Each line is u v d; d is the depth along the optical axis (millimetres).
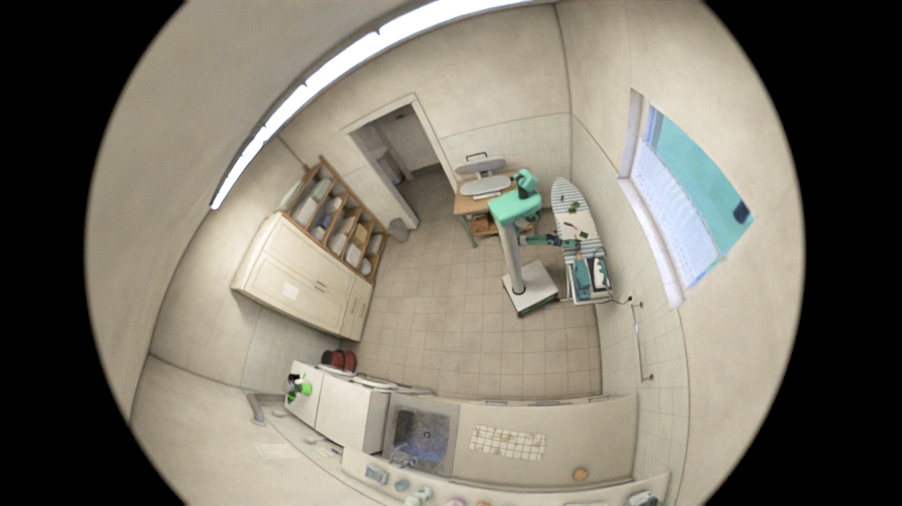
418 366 2479
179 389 563
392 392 1540
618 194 1222
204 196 687
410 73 1671
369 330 3053
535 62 1408
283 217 2008
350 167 2797
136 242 123
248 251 1843
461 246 3267
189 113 114
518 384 1950
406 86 1798
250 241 1945
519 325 2312
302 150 2515
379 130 3812
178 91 62
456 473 1006
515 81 1625
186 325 1037
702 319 426
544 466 850
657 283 815
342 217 3526
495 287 2695
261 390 1669
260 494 294
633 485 320
